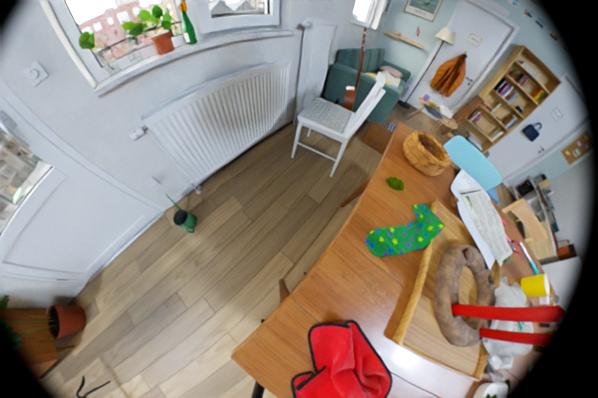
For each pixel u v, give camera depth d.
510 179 1.129
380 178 0.329
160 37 0.372
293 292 0.210
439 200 0.296
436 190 0.314
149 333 0.504
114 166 0.518
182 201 1.032
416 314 0.157
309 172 1.220
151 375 0.341
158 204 0.895
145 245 0.818
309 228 0.964
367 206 0.287
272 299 0.717
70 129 0.281
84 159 0.378
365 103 0.811
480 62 0.892
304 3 0.658
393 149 0.392
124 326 0.482
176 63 0.489
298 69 1.118
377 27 1.543
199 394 0.338
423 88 1.884
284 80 0.959
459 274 0.161
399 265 0.217
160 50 0.417
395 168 0.350
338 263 0.227
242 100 0.822
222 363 0.482
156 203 0.875
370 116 1.409
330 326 0.164
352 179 1.196
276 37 0.750
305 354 0.145
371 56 1.444
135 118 0.496
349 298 0.193
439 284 0.172
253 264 0.826
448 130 1.637
